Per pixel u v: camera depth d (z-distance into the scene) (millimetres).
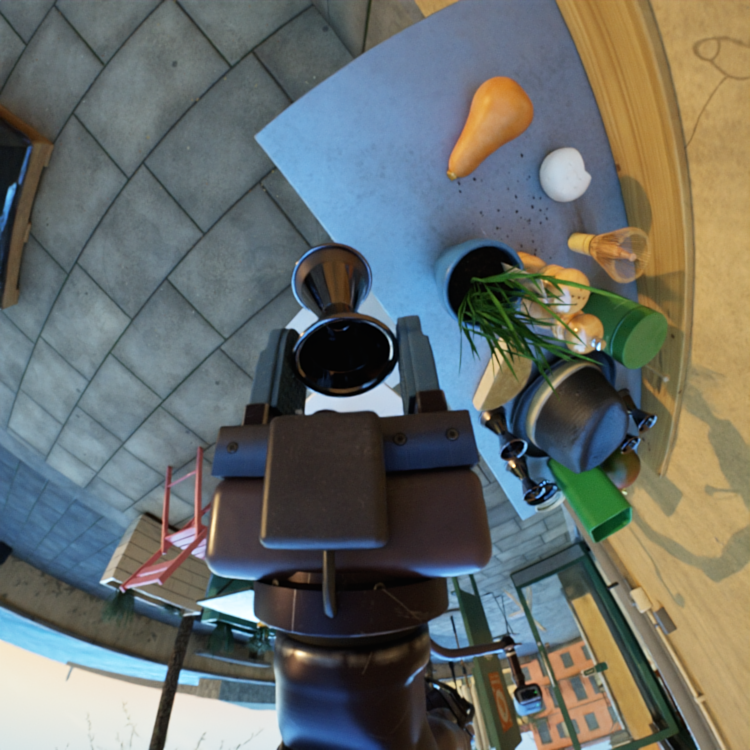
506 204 318
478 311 243
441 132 270
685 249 259
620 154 267
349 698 53
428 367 116
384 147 276
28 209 774
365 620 60
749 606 333
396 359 140
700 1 87
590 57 204
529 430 510
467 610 1951
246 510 84
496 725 1210
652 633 1032
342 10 531
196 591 1918
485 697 1363
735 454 319
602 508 456
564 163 258
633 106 206
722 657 460
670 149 201
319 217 313
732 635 404
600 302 367
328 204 306
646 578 1012
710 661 539
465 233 336
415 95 247
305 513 63
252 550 77
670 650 846
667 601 825
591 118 256
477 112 227
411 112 257
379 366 148
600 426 416
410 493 83
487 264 283
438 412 98
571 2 168
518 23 199
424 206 316
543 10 188
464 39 212
